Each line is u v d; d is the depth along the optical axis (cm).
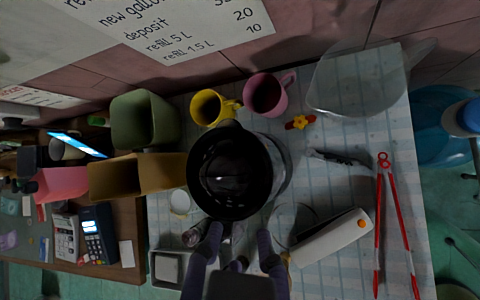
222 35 35.3
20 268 226.1
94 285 182.3
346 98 44.2
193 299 13.8
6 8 26.4
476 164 53.4
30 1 25.7
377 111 42.1
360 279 42.6
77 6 26.5
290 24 34.9
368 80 42.8
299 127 46.1
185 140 59.2
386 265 41.0
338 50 45.4
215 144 36.8
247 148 35.6
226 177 30.2
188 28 32.7
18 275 227.2
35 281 215.3
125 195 51.5
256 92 49.0
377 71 42.3
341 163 43.5
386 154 39.9
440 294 76.0
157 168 47.5
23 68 41.1
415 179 39.6
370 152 42.4
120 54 39.3
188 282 14.9
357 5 31.8
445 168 96.5
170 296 152.2
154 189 45.4
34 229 85.5
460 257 80.3
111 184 53.3
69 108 68.5
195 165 38.2
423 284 38.8
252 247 51.2
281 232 48.7
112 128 53.5
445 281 79.7
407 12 34.5
